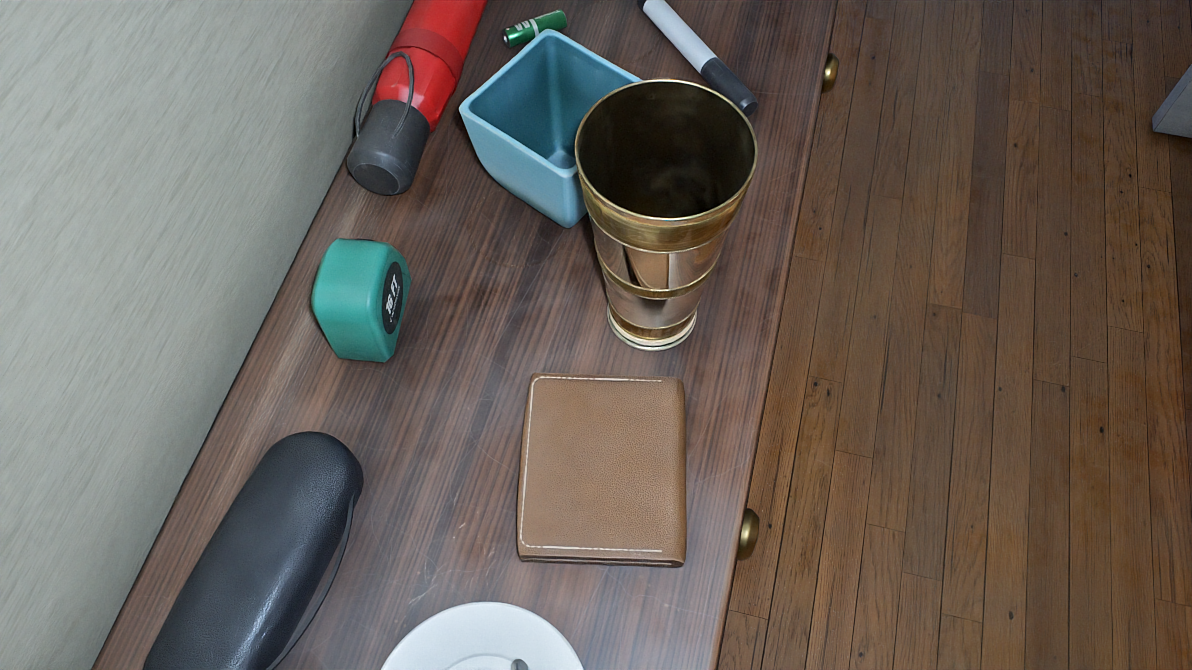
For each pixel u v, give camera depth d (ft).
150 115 1.529
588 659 1.605
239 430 1.821
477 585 1.669
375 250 1.771
